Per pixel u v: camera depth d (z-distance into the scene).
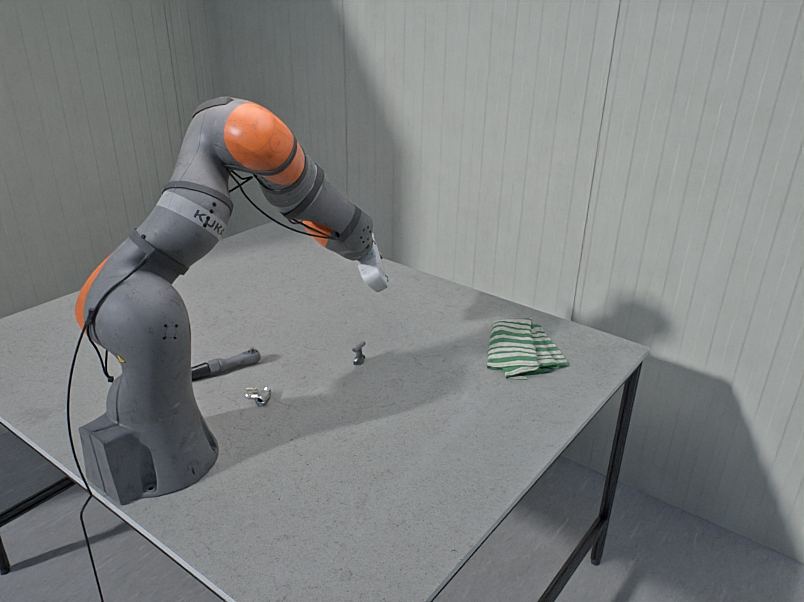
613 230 2.352
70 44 2.672
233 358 1.819
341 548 1.296
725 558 2.391
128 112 2.943
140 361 1.280
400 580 1.234
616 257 2.382
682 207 2.186
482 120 2.501
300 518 1.362
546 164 2.412
